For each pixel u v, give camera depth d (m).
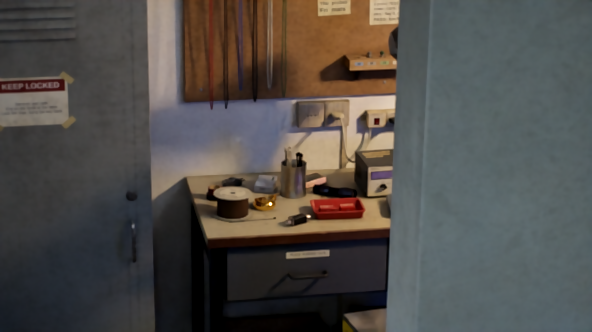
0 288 4.094
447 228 1.465
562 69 1.428
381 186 4.398
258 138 4.581
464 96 1.417
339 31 4.490
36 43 3.867
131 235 4.117
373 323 4.000
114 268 4.142
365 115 4.622
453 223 1.464
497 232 1.478
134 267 4.153
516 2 1.393
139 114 3.994
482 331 1.516
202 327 4.708
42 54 3.880
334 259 4.200
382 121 4.608
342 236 4.161
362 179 4.438
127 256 4.137
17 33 3.847
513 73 1.419
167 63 4.435
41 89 3.913
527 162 1.457
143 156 4.039
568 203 1.483
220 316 4.210
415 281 1.489
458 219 1.464
